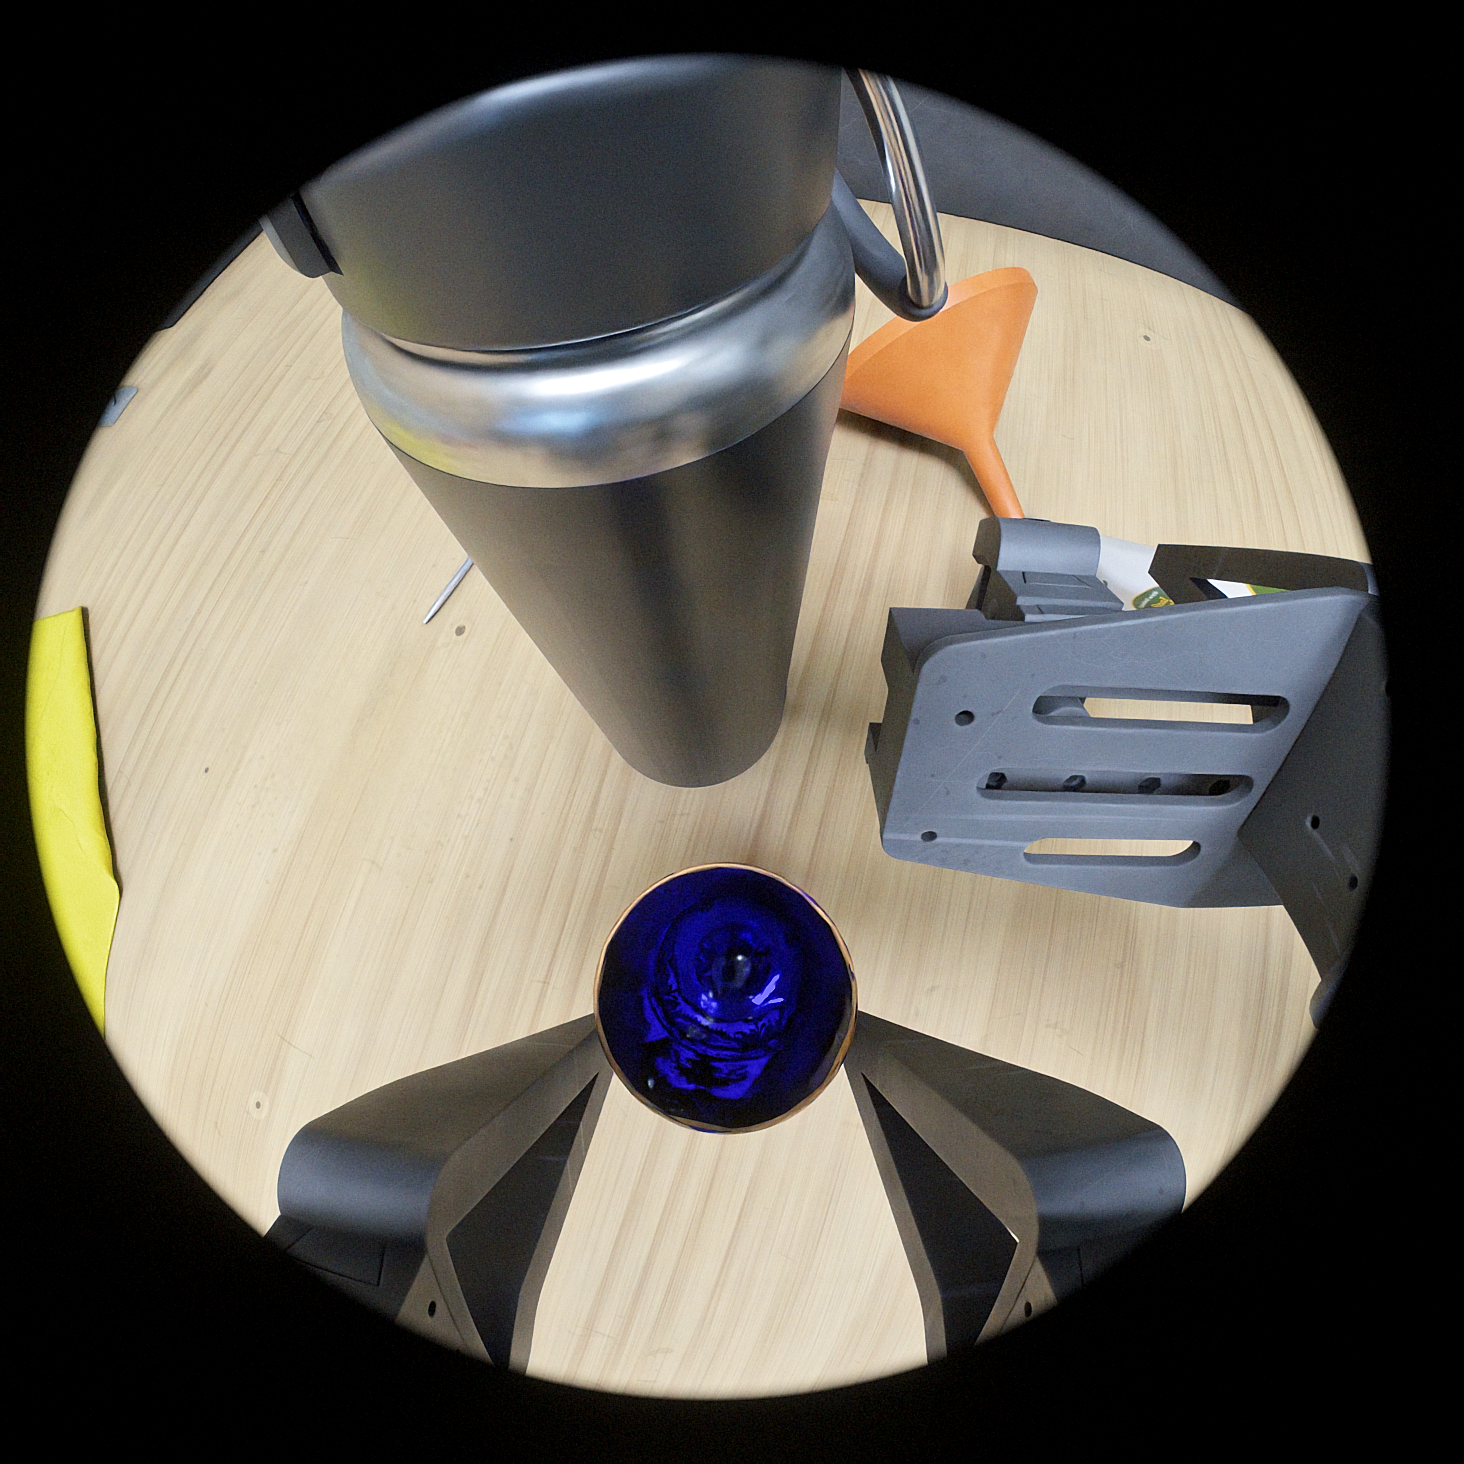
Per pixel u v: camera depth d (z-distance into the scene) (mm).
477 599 303
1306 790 74
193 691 298
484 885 256
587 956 244
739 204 52
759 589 113
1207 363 335
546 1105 86
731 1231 207
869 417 301
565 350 63
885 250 87
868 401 277
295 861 264
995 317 233
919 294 75
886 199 397
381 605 306
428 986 243
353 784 275
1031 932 236
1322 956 67
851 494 310
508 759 274
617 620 107
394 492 331
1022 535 105
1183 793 104
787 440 81
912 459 316
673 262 54
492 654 292
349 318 72
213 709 293
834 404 89
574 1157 98
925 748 85
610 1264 205
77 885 264
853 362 257
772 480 86
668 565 93
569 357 64
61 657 306
